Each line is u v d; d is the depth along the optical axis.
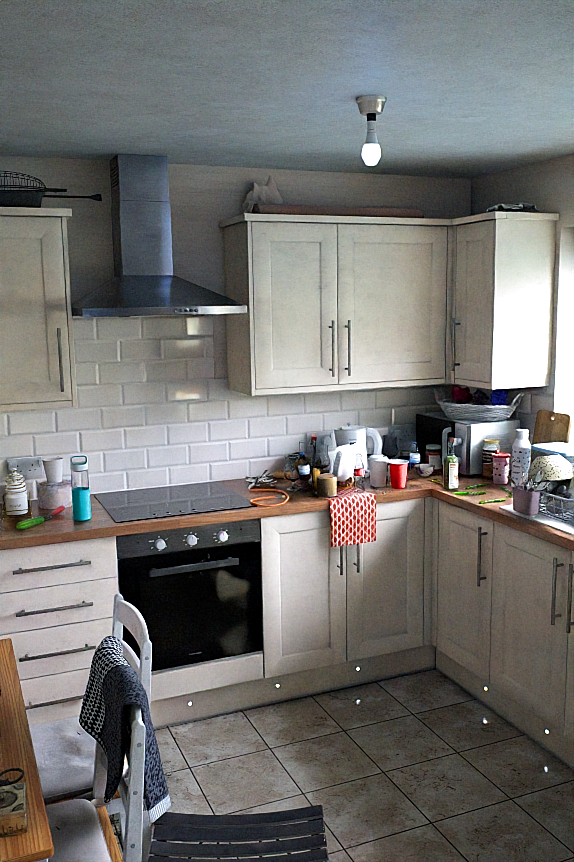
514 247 3.600
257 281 3.509
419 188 4.116
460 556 3.550
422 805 2.852
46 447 3.580
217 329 3.813
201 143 3.175
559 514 3.085
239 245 3.567
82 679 3.192
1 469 3.520
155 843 2.192
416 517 3.688
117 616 2.537
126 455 3.723
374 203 4.032
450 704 3.561
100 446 3.671
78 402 3.608
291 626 3.526
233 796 2.924
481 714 3.471
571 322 3.744
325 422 4.090
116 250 3.498
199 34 1.892
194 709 3.458
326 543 3.534
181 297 3.294
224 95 2.450
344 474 3.641
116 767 1.911
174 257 3.687
